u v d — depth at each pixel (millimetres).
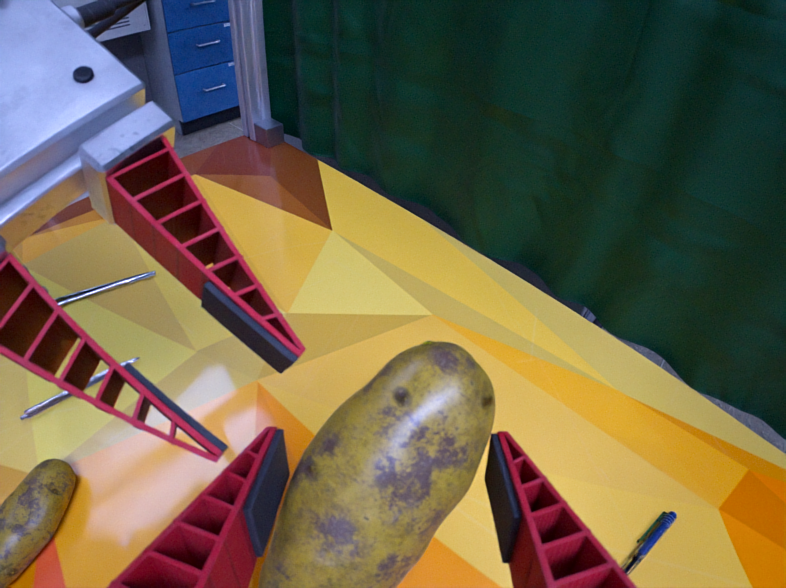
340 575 94
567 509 86
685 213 325
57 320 85
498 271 500
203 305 118
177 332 397
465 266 502
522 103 388
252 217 542
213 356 381
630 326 420
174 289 438
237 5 544
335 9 495
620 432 352
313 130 645
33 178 93
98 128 104
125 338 385
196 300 430
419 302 453
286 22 583
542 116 387
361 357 396
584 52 333
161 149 114
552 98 373
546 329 438
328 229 534
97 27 142
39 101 91
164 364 369
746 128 259
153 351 378
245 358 383
